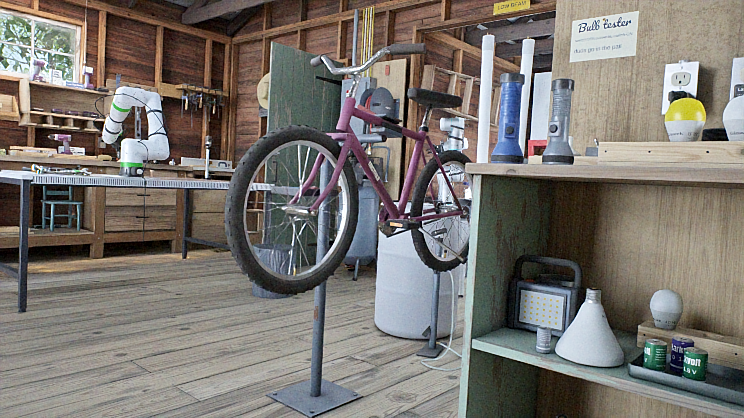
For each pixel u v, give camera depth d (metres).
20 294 2.990
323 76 5.018
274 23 6.074
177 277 4.227
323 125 5.064
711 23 1.110
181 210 5.488
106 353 2.421
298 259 4.944
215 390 2.080
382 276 2.972
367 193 4.545
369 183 4.631
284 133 1.471
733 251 1.090
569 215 1.312
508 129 1.062
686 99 0.883
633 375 0.907
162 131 3.677
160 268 4.573
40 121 4.972
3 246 4.326
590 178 0.945
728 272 1.096
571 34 1.302
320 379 2.060
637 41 1.204
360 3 5.202
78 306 3.198
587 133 1.277
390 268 2.917
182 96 5.979
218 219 5.920
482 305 1.114
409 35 4.809
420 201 1.985
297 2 5.814
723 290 1.101
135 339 2.642
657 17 1.177
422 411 1.991
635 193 1.213
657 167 0.847
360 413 1.946
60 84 5.011
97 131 5.181
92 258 4.874
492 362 1.167
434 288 2.705
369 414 1.942
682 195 1.150
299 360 2.473
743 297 1.079
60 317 2.950
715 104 1.105
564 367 0.964
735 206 1.088
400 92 4.742
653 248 1.188
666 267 1.171
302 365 2.410
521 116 1.273
